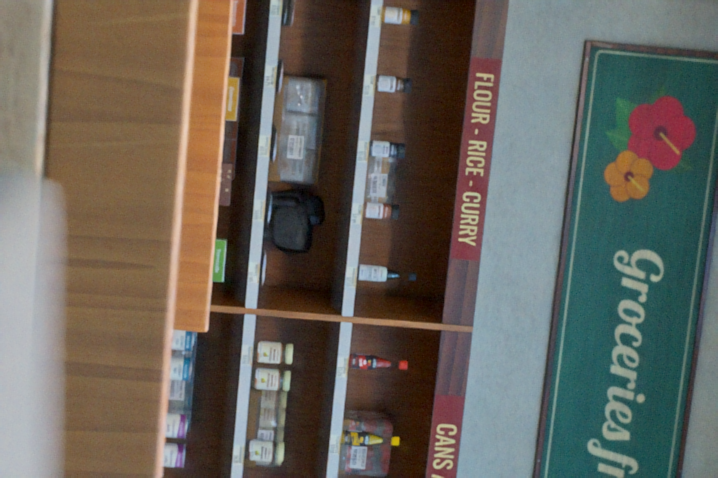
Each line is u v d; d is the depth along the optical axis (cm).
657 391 499.3
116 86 56.1
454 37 475.7
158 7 55.7
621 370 497.4
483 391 497.5
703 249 491.7
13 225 6.1
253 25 471.8
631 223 488.9
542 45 478.7
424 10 473.7
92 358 57.9
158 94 56.2
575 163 483.8
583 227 488.3
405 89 439.1
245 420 449.4
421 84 477.7
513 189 486.3
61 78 55.9
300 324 489.2
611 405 499.3
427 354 493.2
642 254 490.9
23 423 6.9
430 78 477.6
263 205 438.4
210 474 496.5
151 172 56.7
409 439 497.9
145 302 57.6
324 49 474.2
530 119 482.6
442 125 480.4
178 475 496.0
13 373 6.5
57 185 56.6
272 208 482.2
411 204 484.3
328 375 492.7
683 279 493.1
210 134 114.5
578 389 497.8
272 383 452.0
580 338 494.8
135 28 55.8
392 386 494.5
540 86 480.9
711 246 490.9
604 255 490.3
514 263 490.5
